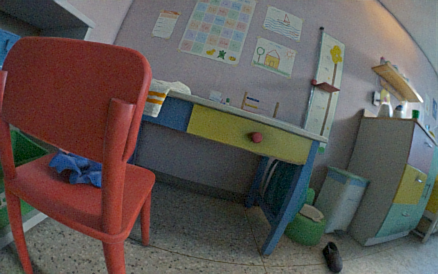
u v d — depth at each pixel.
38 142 0.395
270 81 0.995
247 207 1.011
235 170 1.040
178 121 0.523
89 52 0.139
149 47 0.937
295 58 0.986
